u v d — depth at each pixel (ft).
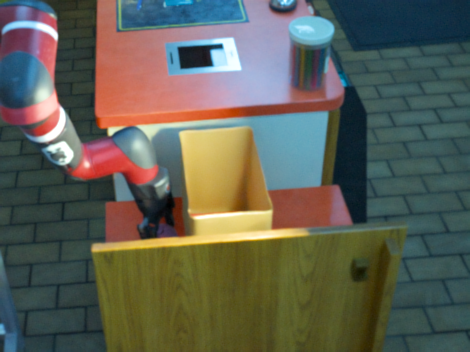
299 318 5.432
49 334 7.961
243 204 6.486
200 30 7.137
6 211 9.515
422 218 8.980
